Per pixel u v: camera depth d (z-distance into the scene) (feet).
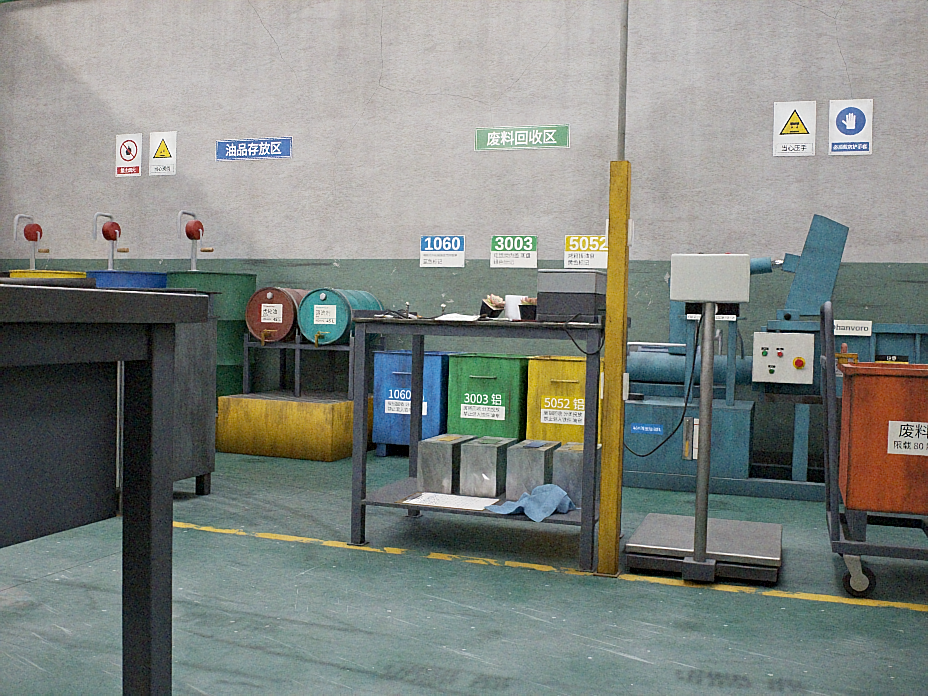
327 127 20.461
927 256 16.553
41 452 3.759
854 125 16.905
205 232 21.550
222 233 21.398
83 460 3.993
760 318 17.542
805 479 14.904
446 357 18.058
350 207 20.312
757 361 14.916
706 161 17.812
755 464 16.693
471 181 19.386
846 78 16.941
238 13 21.161
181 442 13.226
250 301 18.834
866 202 16.878
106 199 22.476
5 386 3.570
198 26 21.523
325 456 17.471
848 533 10.909
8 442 3.592
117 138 22.324
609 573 10.067
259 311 18.779
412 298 19.872
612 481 10.038
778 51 17.328
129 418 4.191
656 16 18.063
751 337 17.603
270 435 17.853
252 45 21.052
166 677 4.295
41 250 20.701
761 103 17.452
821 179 17.128
